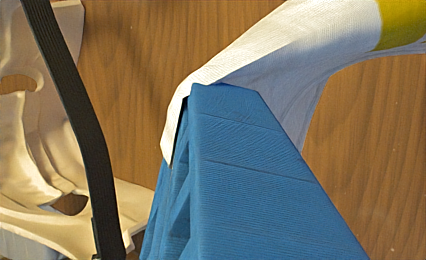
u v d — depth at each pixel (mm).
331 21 98
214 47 377
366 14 101
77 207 543
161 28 405
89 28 459
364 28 101
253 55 93
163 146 88
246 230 58
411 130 302
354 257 60
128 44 433
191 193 64
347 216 343
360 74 313
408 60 293
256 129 80
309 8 101
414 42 119
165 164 92
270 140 79
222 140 74
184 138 81
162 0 397
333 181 343
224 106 84
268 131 81
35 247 1337
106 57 454
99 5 443
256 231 58
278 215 62
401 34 108
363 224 338
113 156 483
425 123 296
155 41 413
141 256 89
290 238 59
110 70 455
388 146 314
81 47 472
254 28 102
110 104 467
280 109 163
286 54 95
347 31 100
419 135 300
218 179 65
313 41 97
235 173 67
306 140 348
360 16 100
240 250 55
